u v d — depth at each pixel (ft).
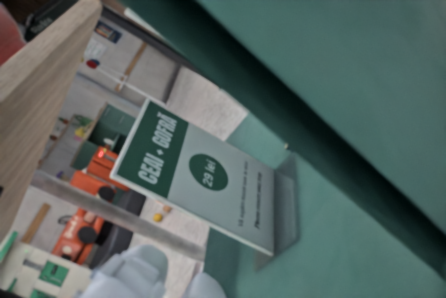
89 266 12.685
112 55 22.131
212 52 0.198
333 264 0.827
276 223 1.144
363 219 0.818
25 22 19.620
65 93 2.308
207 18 0.204
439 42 0.375
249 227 1.049
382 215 0.249
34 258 10.442
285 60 0.192
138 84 21.671
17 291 9.686
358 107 0.223
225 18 0.173
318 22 0.226
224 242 1.410
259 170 1.244
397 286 0.650
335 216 0.910
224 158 1.183
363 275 0.733
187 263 6.114
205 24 0.202
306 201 1.058
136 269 0.286
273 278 1.008
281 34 0.197
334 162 0.235
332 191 0.973
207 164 1.121
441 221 0.242
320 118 0.240
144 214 11.441
